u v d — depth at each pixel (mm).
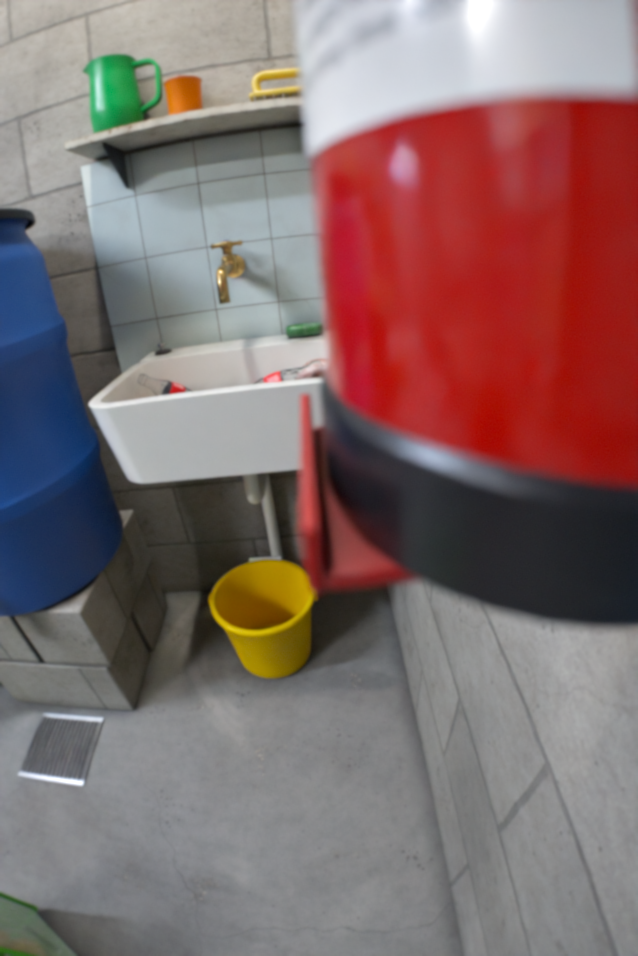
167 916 586
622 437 61
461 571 87
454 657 619
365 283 82
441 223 62
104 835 729
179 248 918
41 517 777
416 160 60
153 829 752
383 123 61
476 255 61
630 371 56
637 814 185
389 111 59
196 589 1437
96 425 1133
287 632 1011
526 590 80
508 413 69
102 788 831
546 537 72
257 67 729
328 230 90
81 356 1036
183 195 859
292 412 699
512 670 399
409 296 73
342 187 77
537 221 53
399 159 62
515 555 77
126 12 634
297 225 906
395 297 76
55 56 666
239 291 975
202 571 1397
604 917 187
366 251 78
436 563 91
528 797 342
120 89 649
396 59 53
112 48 676
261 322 1014
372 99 60
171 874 665
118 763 893
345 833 740
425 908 585
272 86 753
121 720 1004
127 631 1077
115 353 1039
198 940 548
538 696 338
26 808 761
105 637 927
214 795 829
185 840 733
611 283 52
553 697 311
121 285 950
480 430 74
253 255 936
